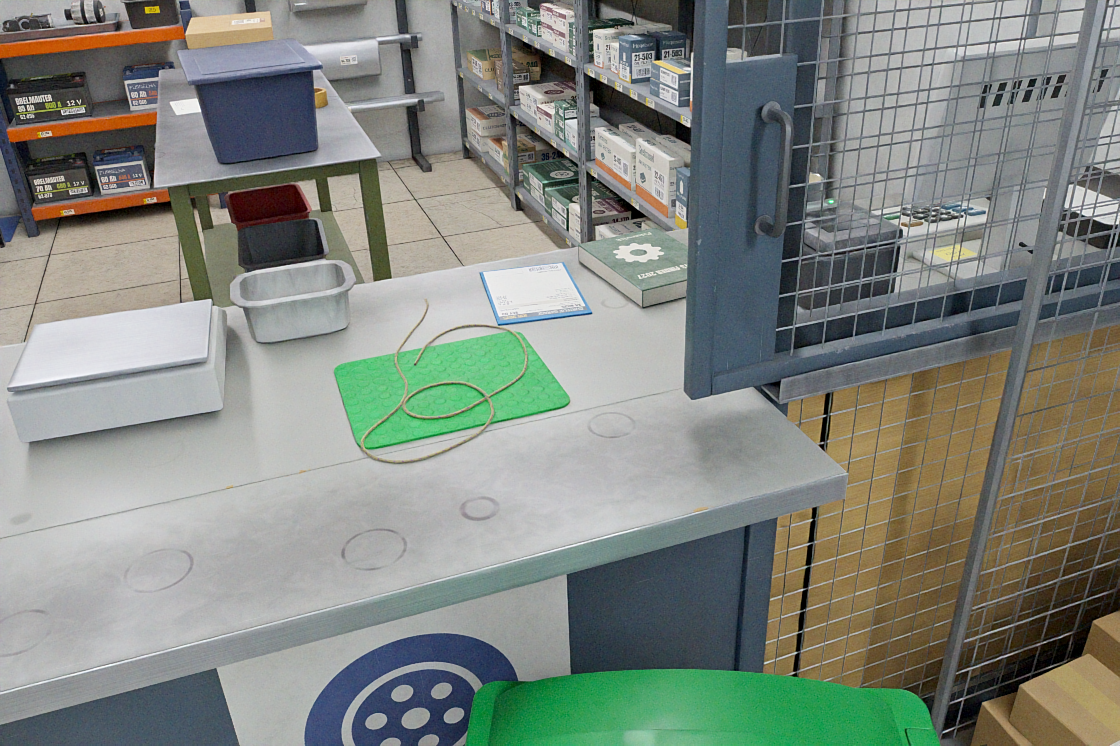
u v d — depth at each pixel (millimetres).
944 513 1731
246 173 2560
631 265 1698
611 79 3378
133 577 1069
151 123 4782
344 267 1623
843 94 2920
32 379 1279
